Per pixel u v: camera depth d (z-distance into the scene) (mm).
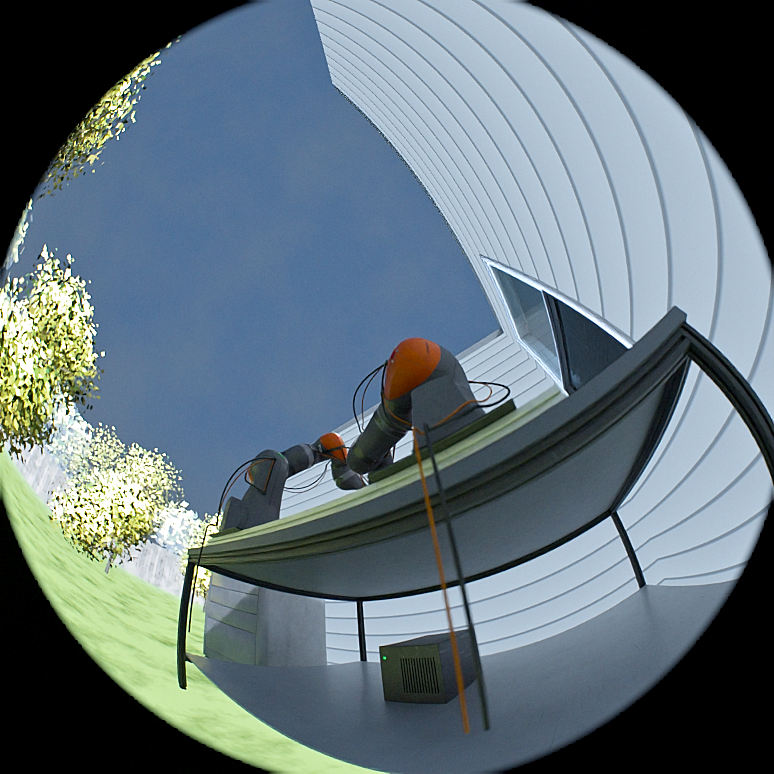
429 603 1198
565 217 532
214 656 641
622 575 606
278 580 874
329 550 392
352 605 1441
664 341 210
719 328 147
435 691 315
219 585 1153
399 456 2274
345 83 805
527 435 305
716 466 187
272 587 967
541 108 248
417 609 1202
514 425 341
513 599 939
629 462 464
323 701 297
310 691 368
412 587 1114
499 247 1212
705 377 231
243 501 771
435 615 1112
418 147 1057
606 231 401
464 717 59
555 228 625
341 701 313
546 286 957
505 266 1293
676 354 188
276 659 746
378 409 830
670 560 364
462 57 224
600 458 382
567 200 466
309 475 2921
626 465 471
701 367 157
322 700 304
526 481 293
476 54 186
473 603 1055
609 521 874
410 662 436
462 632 581
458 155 804
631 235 319
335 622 1373
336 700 318
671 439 433
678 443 392
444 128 683
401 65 399
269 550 473
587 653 231
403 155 1364
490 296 2110
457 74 314
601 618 436
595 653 201
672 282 259
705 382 234
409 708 263
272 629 908
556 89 156
